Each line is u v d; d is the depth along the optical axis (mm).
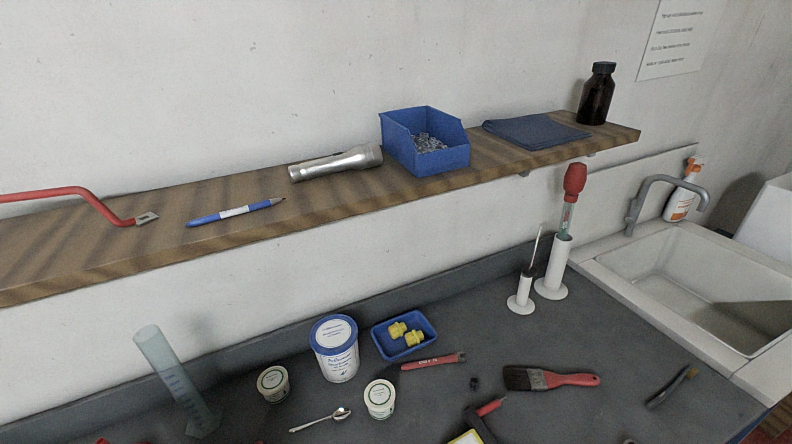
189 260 691
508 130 751
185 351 790
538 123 780
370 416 763
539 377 805
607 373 824
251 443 726
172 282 698
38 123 500
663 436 701
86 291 638
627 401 765
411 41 667
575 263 1176
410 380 832
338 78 643
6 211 533
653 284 1390
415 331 903
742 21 1058
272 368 819
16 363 647
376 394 753
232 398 814
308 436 733
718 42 1058
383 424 747
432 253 977
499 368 849
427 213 896
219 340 814
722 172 1494
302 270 818
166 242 450
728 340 1152
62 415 711
